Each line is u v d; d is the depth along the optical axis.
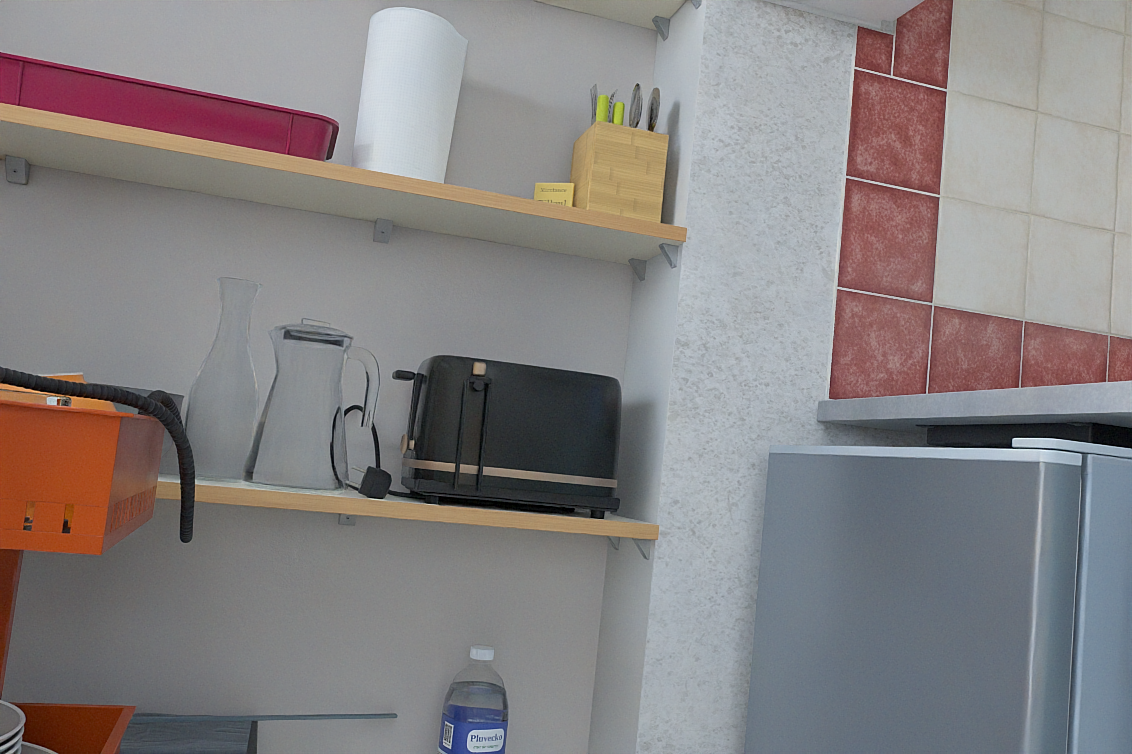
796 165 1.377
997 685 0.845
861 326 1.383
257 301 1.327
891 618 0.994
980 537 0.887
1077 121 1.519
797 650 1.153
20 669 1.220
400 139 1.240
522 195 1.445
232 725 1.220
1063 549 0.824
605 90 1.493
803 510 1.179
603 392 1.274
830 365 1.366
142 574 1.266
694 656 1.289
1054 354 1.479
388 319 1.377
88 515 0.679
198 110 1.149
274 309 1.333
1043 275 1.481
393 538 1.362
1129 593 0.841
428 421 1.215
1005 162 1.473
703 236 1.328
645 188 1.340
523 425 1.236
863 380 1.379
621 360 1.475
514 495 1.230
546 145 1.461
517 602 1.408
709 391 1.318
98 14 1.290
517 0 1.461
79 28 1.282
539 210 1.250
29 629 1.225
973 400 1.063
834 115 1.400
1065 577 0.823
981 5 1.477
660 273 1.385
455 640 1.379
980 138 1.462
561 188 1.378
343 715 1.305
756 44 1.369
